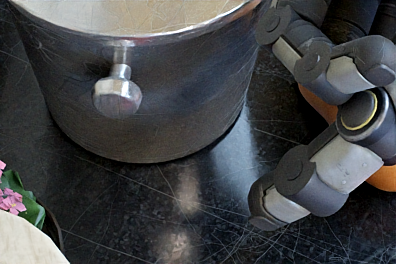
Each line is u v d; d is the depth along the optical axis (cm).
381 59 34.8
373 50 34.9
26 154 55.9
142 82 46.8
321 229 53.1
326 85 36.8
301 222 53.4
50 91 51.9
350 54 35.6
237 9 43.6
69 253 51.8
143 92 47.7
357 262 51.8
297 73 37.6
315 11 40.4
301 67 37.5
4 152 56.0
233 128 57.4
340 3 42.4
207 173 55.3
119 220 53.2
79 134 54.3
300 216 40.4
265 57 61.0
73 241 52.3
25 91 58.9
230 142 56.8
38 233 22.8
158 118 50.4
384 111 36.5
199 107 50.9
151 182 54.9
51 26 43.6
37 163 55.5
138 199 54.1
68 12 43.0
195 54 45.7
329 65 36.4
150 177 55.1
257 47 52.0
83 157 55.9
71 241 52.3
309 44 37.9
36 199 45.1
